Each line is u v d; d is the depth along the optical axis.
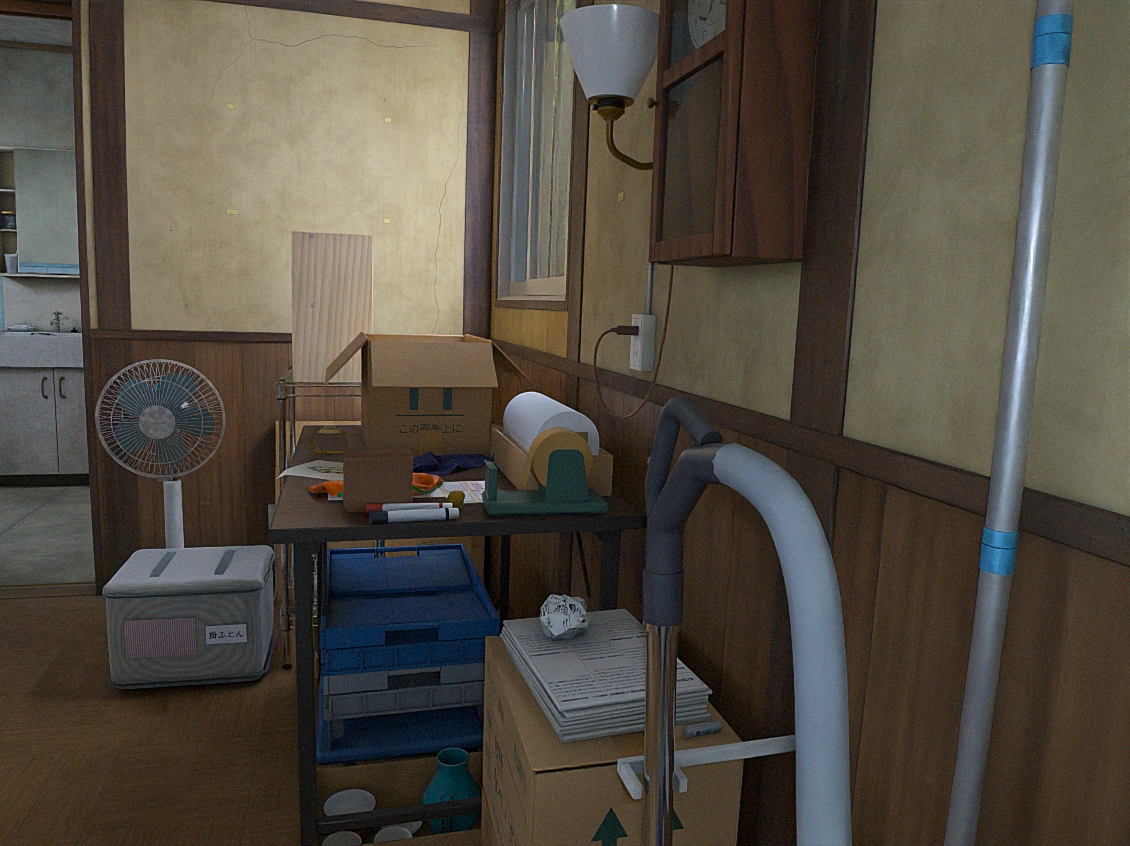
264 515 2.883
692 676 1.076
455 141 2.870
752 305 1.064
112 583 2.053
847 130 0.848
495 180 2.890
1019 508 0.591
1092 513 0.564
